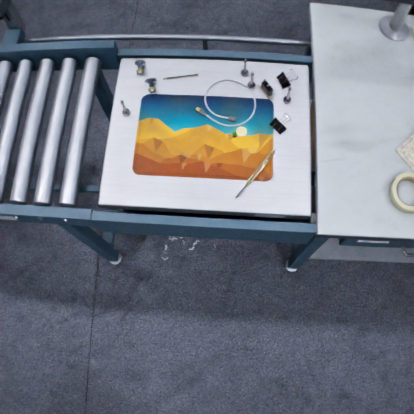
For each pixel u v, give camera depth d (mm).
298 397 1685
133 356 1752
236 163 1190
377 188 1161
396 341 1727
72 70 1302
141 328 1782
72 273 1852
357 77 1254
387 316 1757
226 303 1799
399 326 1743
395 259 1656
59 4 2252
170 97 1250
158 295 1817
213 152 1200
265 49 2116
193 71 1273
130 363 1745
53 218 1186
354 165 1180
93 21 2204
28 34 2205
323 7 1329
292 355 1733
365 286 1795
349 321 1759
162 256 1860
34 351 1766
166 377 1726
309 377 1705
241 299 1801
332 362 1717
